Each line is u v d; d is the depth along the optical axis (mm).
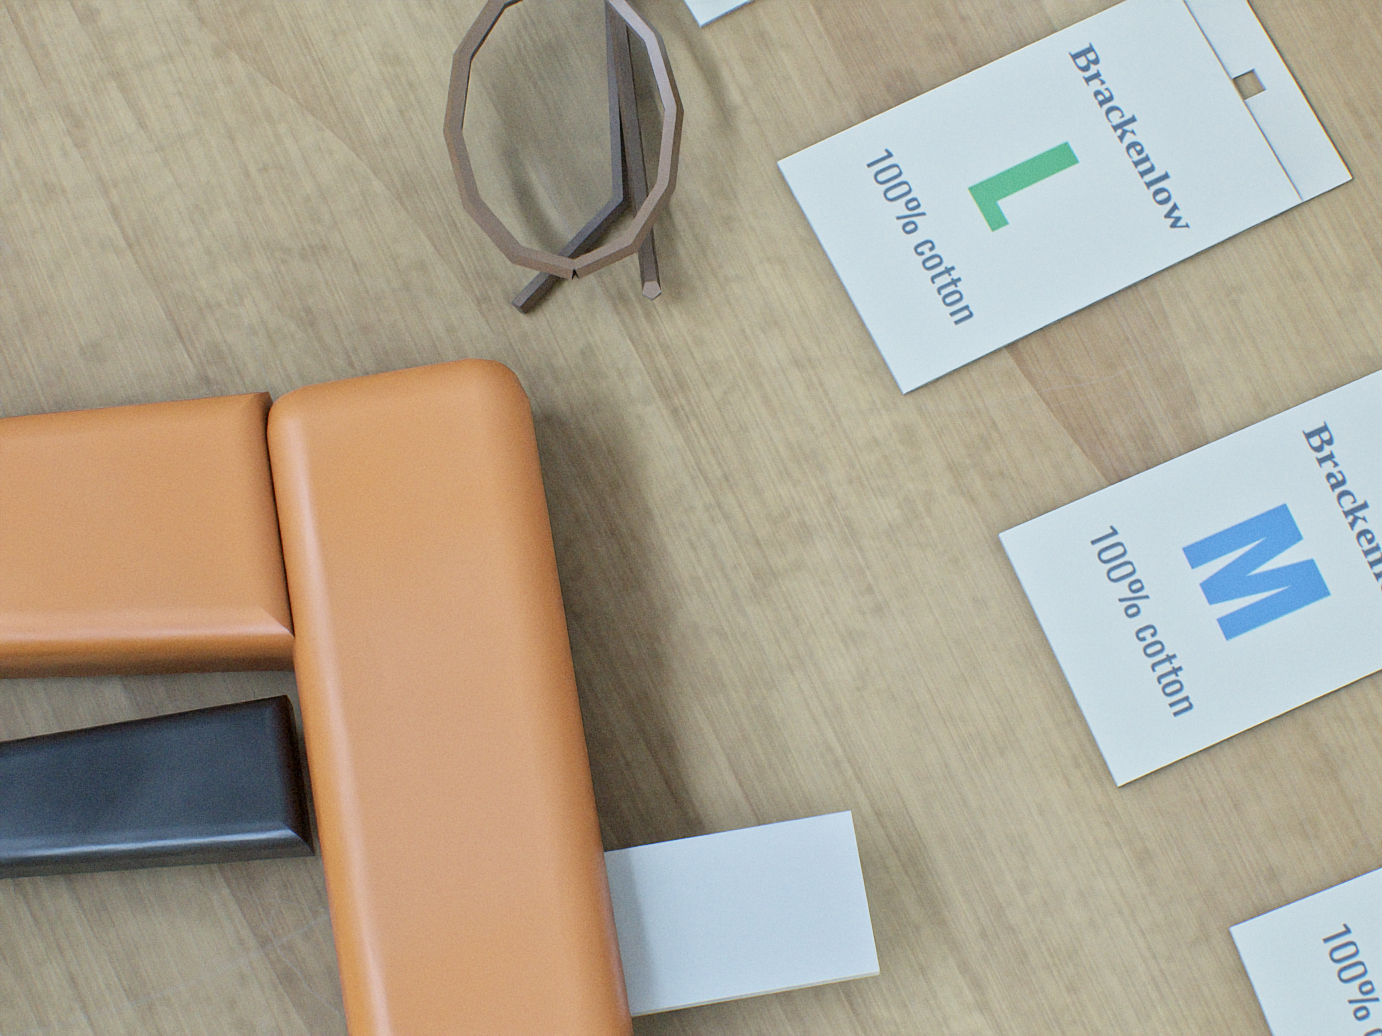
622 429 564
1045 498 560
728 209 574
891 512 560
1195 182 573
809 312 569
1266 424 561
